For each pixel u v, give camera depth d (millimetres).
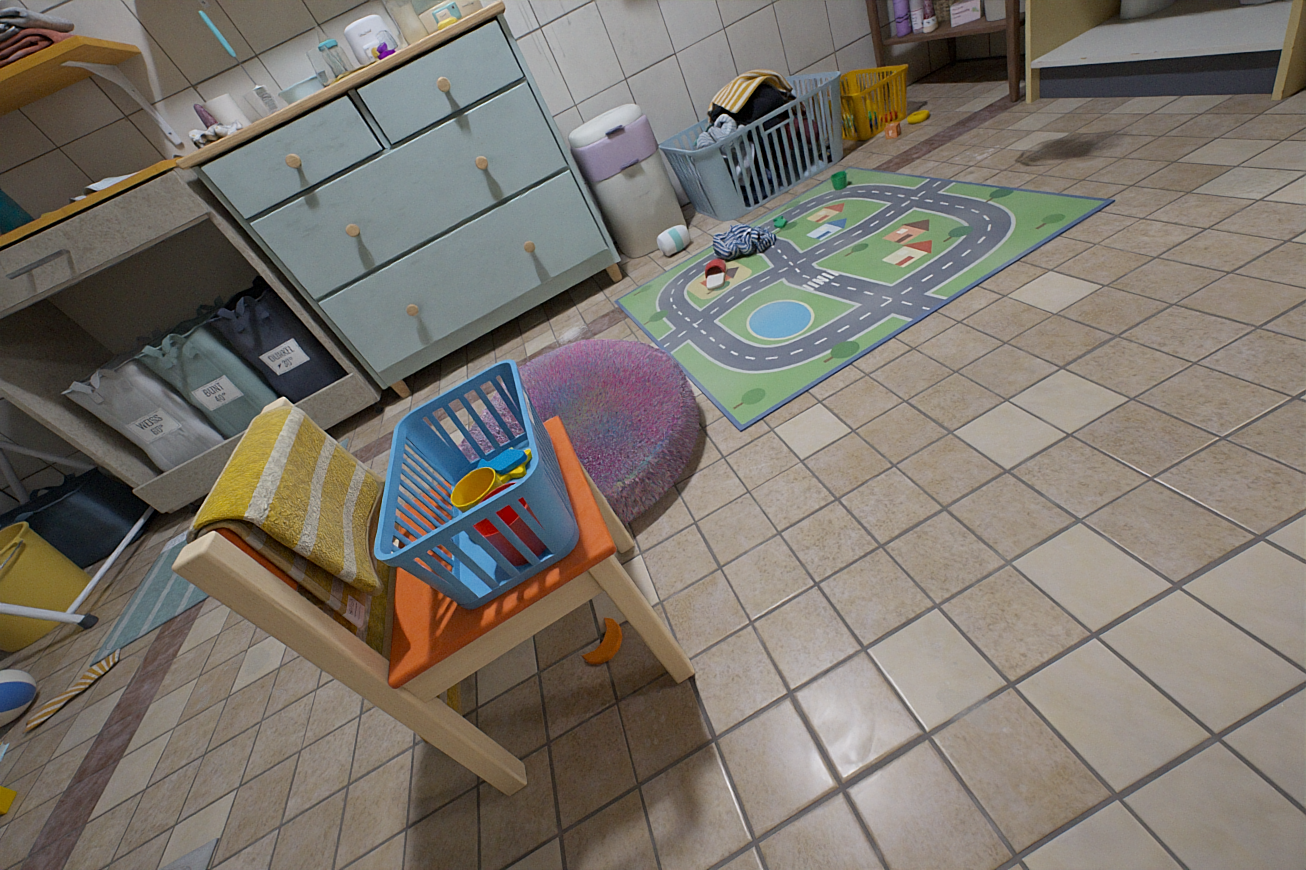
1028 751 529
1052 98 1631
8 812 1036
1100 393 798
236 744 937
